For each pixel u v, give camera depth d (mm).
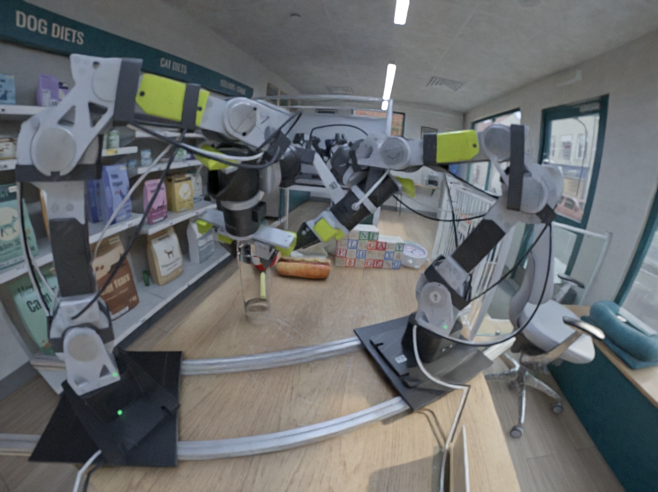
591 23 658
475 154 261
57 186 125
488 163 3417
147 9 994
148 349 1179
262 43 2222
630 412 429
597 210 1129
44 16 429
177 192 1675
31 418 473
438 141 290
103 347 176
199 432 232
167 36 1293
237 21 1639
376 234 738
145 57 1121
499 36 1281
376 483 190
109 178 1005
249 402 300
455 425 260
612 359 607
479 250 285
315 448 240
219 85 2089
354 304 578
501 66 1797
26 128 91
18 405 485
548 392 825
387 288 658
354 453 233
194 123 209
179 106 193
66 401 173
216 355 379
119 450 148
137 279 1602
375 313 547
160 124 179
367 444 246
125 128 1248
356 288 650
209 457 197
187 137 1865
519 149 214
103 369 189
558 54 1123
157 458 163
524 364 854
